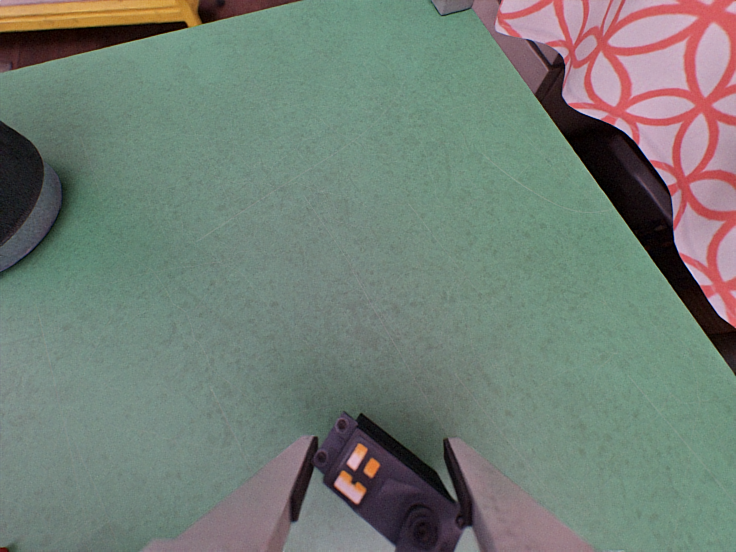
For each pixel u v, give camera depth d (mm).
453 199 177
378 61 218
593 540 122
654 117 174
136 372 148
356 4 241
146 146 196
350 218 175
